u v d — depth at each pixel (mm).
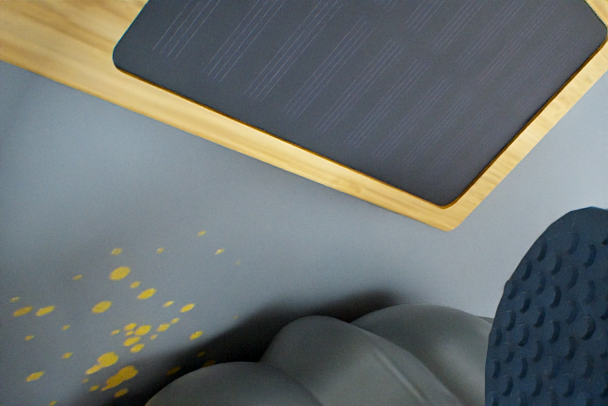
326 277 269
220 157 203
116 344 234
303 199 233
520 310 124
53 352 221
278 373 235
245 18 153
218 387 225
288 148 183
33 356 218
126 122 180
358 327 249
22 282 197
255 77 164
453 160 224
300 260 254
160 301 231
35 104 164
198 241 221
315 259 258
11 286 196
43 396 232
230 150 203
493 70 205
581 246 114
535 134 237
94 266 206
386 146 204
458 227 293
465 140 221
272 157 183
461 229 295
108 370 240
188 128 163
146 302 228
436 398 229
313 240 250
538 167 294
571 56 220
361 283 284
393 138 203
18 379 221
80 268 204
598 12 211
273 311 266
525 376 121
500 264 334
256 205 224
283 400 223
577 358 110
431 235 287
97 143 180
